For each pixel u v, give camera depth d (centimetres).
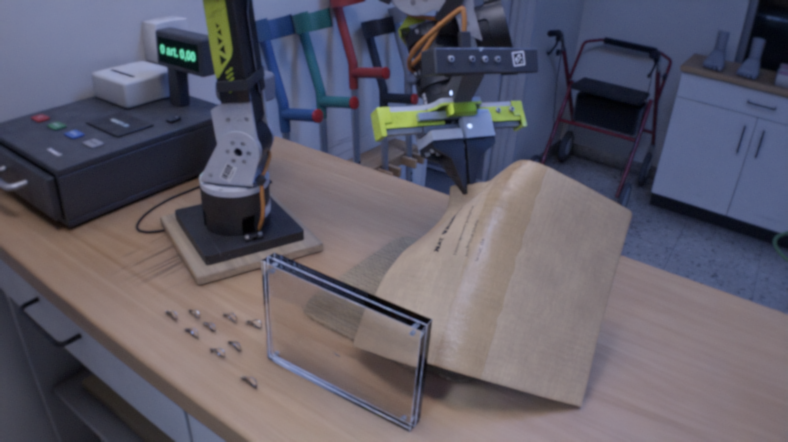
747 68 263.3
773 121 258.2
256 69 74.4
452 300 57.6
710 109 272.6
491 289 57.1
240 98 71.6
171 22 113.6
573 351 59.3
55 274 73.4
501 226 57.6
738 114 265.7
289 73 153.2
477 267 57.5
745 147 269.0
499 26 64.9
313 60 149.1
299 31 142.9
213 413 56.1
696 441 55.3
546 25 292.7
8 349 108.7
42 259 76.1
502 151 311.2
